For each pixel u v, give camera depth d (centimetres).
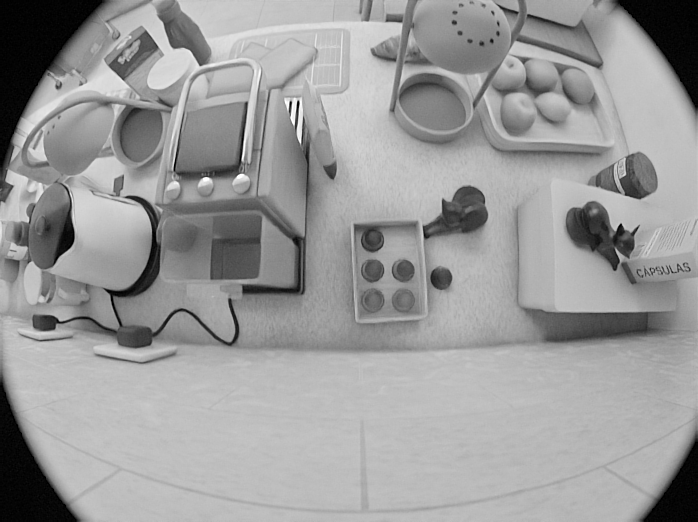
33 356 21.5
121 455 10.4
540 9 48.3
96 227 33.9
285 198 34.5
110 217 37.0
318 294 49.9
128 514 6.6
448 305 49.8
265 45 53.0
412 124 48.2
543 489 9.2
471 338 49.5
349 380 30.0
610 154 52.2
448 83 50.5
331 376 31.5
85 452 9.4
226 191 28.0
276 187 30.4
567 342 45.5
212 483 10.3
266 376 30.4
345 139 51.7
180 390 22.6
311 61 52.7
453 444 15.0
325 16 151.0
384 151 51.5
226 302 49.7
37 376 16.5
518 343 49.4
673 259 26.9
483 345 49.4
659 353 26.4
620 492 7.1
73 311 49.3
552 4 45.4
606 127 49.5
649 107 41.9
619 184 41.5
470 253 50.4
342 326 49.6
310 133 35.9
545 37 52.2
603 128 50.5
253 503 9.4
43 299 38.4
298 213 42.5
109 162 51.5
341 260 50.3
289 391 25.5
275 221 37.6
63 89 150.0
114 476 8.5
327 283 50.0
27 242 33.5
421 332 49.5
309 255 50.3
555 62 49.2
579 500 7.7
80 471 7.8
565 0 42.6
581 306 37.6
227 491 9.9
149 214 48.1
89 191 34.3
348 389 26.8
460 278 50.1
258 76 27.2
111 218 37.2
